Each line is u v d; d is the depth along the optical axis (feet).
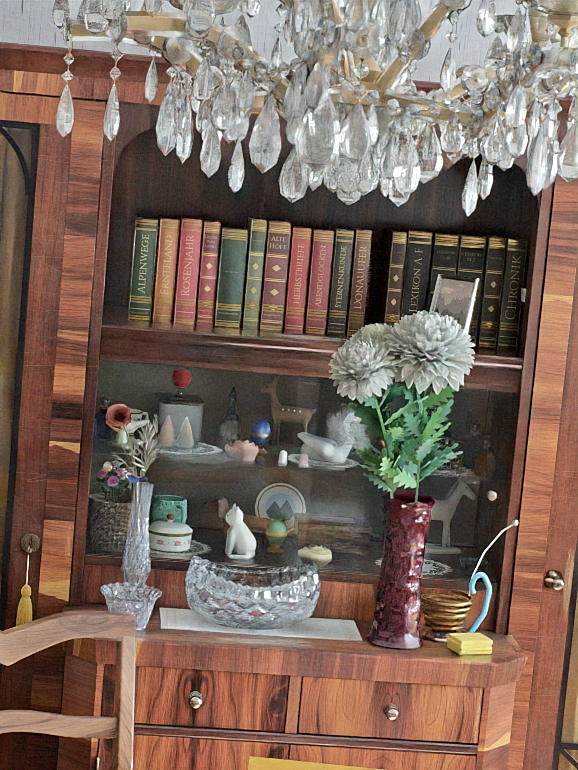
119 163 12.639
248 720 11.122
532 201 12.095
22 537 11.534
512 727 11.944
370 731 11.190
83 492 11.536
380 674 11.122
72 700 11.159
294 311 11.969
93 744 11.068
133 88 11.204
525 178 12.373
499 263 12.021
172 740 11.102
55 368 11.407
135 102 11.216
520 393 11.671
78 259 11.328
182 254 11.858
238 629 11.380
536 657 11.897
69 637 9.790
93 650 10.973
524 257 12.049
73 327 11.381
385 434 11.057
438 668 11.127
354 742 11.178
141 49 12.700
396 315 12.014
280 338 11.545
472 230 12.889
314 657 11.053
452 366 10.914
